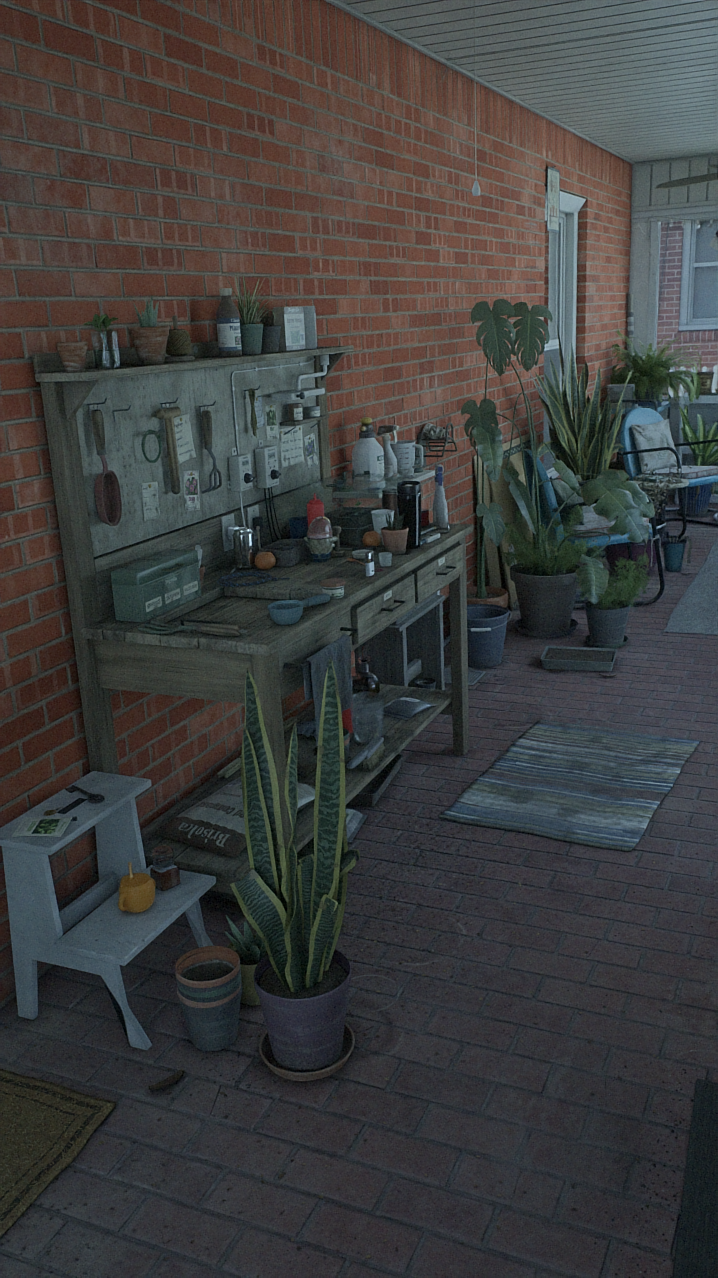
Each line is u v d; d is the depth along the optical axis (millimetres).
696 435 8370
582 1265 1942
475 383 5734
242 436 3522
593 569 5139
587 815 3616
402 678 4395
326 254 4052
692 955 2832
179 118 3147
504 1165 2172
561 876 3249
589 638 5511
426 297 5002
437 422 5260
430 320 5070
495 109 5681
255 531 3604
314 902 2407
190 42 3168
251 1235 2036
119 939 2558
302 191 3854
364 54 4219
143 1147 2264
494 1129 2266
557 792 3797
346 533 3667
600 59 5094
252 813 2441
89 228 2821
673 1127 2254
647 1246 1976
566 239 7683
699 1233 1992
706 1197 2069
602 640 5373
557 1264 1946
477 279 5633
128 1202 2126
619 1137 2231
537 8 4173
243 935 3015
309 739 3754
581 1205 2069
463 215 5366
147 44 2987
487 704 4690
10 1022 2694
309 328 3736
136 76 2959
